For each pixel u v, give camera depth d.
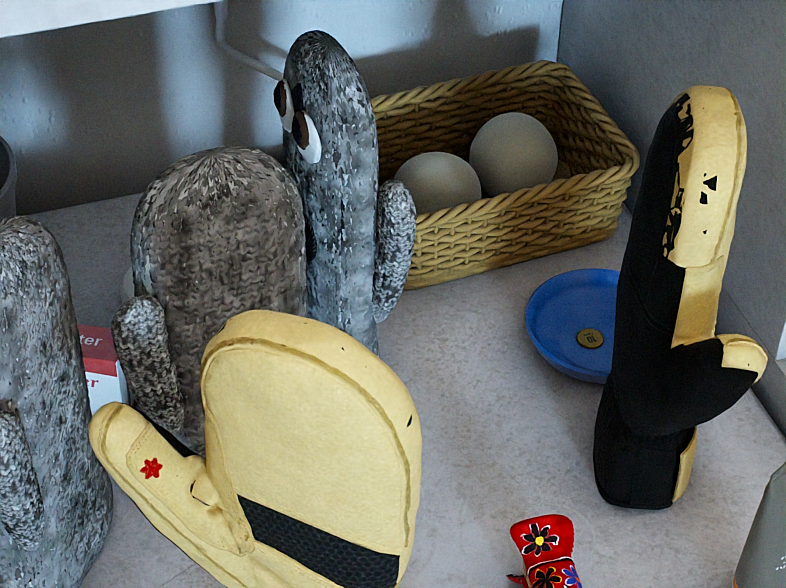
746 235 1.118
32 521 0.902
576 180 1.190
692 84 1.148
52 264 0.876
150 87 1.265
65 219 1.263
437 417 1.119
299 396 0.754
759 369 0.870
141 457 0.825
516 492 1.071
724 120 0.879
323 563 0.832
